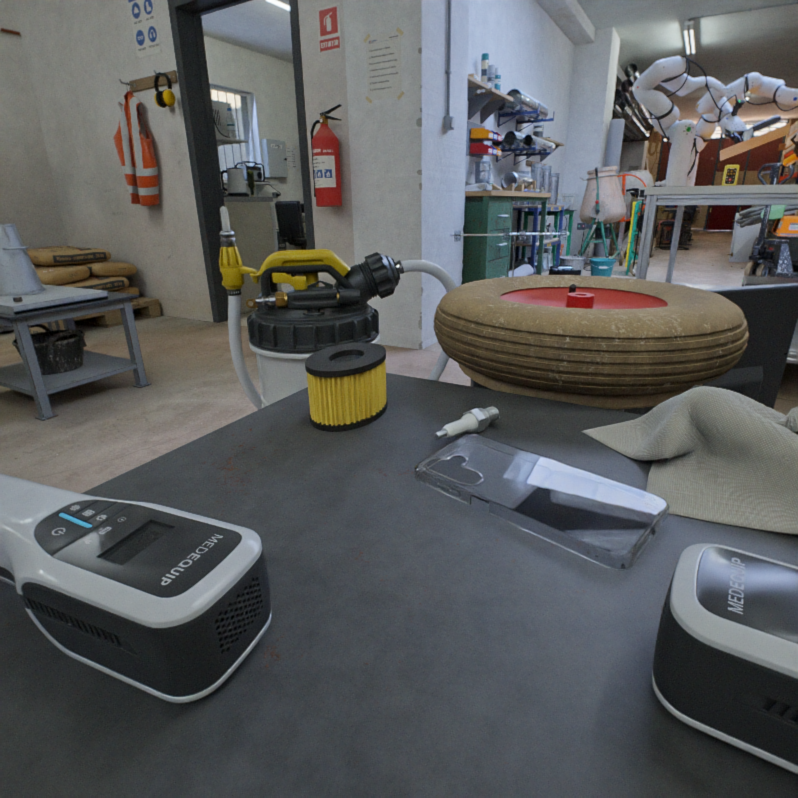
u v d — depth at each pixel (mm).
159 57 3317
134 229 4017
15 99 4016
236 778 185
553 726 202
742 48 7020
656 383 512
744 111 12017
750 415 364
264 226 4210
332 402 466
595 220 6245
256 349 1008
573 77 6547
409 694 217
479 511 347
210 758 192
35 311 2021
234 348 1074
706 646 179
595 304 726
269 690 220
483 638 245
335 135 2780
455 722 205
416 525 333
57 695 218
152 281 4113
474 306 590
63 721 207
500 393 561
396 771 187
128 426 2038
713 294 624
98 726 205
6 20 3866
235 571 215
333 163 2788
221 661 210
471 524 333
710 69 8163
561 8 5174
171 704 214
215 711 211
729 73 8418
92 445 1877
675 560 295
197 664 201
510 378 556
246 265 4114
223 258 988
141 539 234
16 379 2257
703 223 14692
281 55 6153
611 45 6231
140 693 219
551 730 201
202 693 207
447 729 202
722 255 7991
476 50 4012
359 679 225
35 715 209
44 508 250
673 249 3748
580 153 6798
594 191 6181
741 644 173
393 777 185
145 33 3308
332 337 972
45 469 1707
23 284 2212
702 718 188
